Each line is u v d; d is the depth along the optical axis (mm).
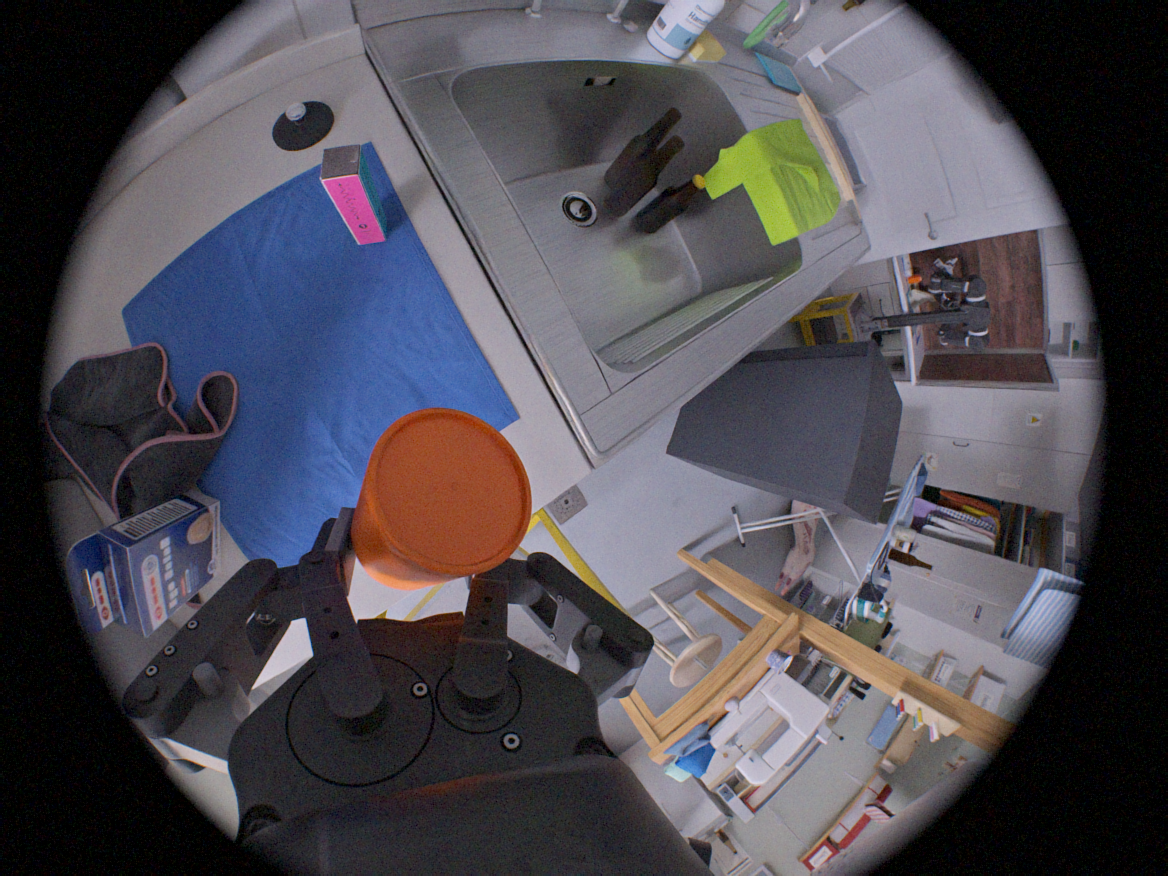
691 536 1603
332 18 123
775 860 692
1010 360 851
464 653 56
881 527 1978
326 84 158
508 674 60
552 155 459
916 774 642
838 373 771
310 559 73
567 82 289
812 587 2177
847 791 845
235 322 170
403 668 54
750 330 385
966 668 875
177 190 117
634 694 1273
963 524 1400
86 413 92
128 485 118
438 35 186
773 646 860
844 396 736
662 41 271
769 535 1936
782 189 405
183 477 142
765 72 394
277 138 149
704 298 567
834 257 492
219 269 156
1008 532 1258
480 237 242
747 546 1838
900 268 1135
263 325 182
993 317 915
